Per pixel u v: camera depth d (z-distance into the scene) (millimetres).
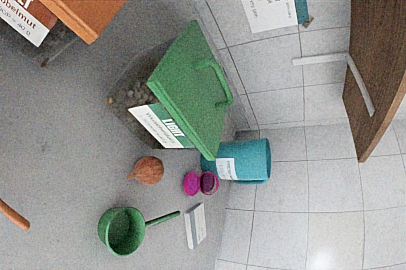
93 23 107
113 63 269
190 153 465
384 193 440
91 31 107
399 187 415
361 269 363
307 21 359
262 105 670
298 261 480
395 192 417
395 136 497
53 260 155
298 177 629
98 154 240
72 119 207
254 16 387
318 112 628
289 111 664
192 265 428
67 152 199
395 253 321
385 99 238
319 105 596
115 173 264
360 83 337
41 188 163
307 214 548
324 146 637
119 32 277
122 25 282
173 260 363
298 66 483
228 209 689
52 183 177
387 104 233
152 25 356
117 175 267
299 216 558
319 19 345
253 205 654
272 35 422
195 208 441
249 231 609
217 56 499
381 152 507
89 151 228
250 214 641
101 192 238
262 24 400
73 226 191
